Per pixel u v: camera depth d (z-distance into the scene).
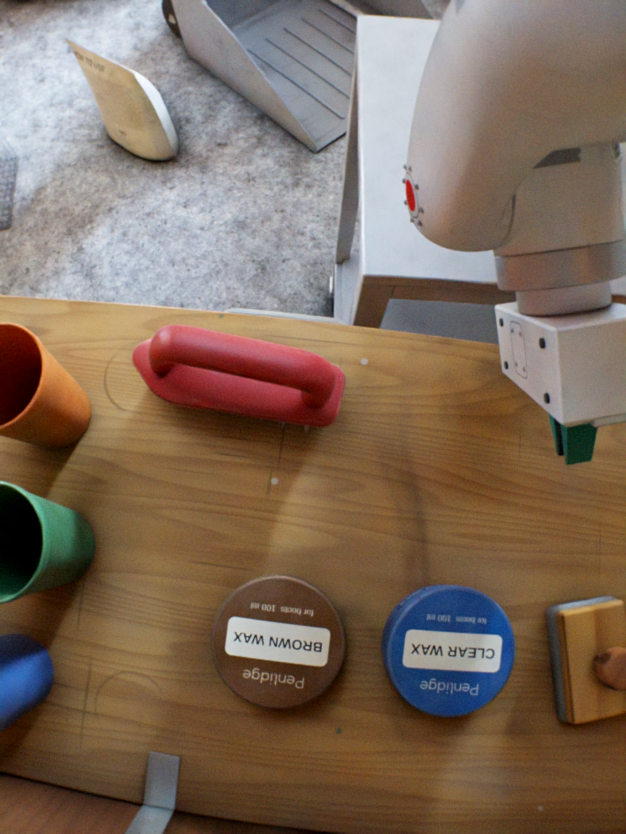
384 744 0.349
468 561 0.382
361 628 0.370
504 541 0.385
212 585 0.378
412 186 0.263
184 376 0.379
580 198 0.241
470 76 0.170
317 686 0.327
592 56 0.147
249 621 0.337
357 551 0.384
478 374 0.418
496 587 0.377
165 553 0.383
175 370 0.380
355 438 0.405
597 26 0.141
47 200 1.278
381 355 0.422
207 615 0.373
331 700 0.357
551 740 0.347
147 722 0.352
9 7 1.484
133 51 1.417
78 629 0.369
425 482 0.397
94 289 1.209
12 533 0.359
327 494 0.395
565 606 0.362
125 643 0.367
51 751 0.345
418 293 0.454
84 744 0.347
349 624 0.371
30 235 1.251
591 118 0.166
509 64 0.157
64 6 1.480
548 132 0.173
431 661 0.330
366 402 0.412
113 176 1.293
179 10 1.255
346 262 0.979
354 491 0.395
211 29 1.213
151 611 0.373
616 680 0.307
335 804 0.338
